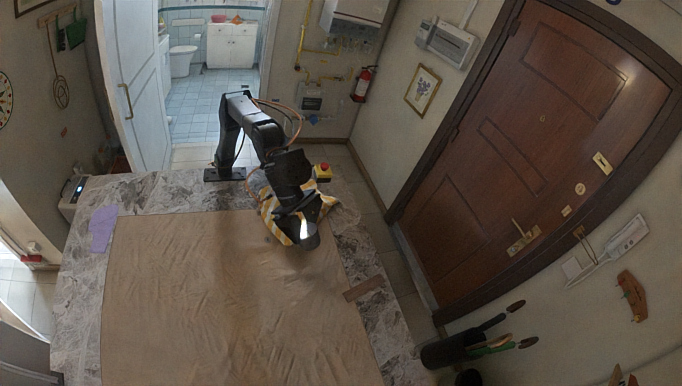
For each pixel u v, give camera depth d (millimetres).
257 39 3630
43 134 771
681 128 256
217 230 824
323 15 1628
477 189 1321
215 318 626
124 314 520
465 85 1284
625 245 529
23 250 720
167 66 2416
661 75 291
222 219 860
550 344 817
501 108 1105
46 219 817
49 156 855
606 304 583
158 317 562
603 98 584
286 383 559
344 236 960
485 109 1204
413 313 1688
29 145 646
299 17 1646
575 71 677
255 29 3217
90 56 1124
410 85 1760
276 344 630
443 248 1603
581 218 743
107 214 696
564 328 764
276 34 1702
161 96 1663
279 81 2046
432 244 1705
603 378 477
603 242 641
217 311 643
